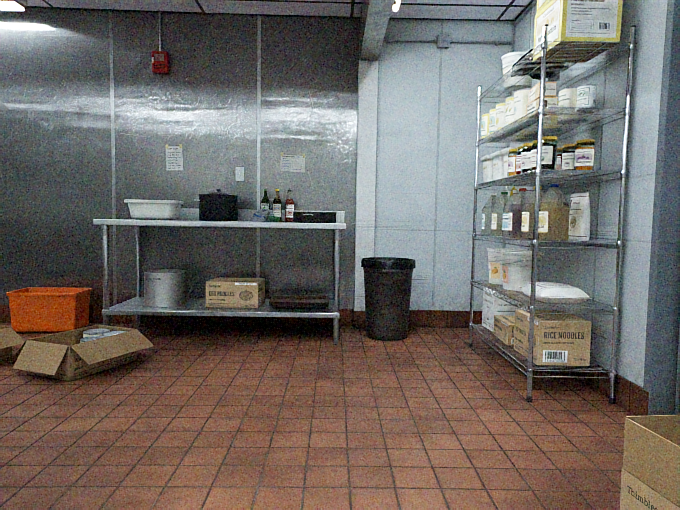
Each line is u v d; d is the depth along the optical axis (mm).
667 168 2446
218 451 2139
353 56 4515
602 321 2965
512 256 3377
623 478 1298
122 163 4546
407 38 4512
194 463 2034
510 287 3411
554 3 2763
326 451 2153
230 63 4502
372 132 4453
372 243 4516
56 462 2033
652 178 2529
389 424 2448
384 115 4553
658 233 2467
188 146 4544
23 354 3079
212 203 4068
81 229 4578
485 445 2242
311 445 2207
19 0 4218
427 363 3502
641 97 2635
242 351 3729
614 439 2340
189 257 4608
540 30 2927
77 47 4475
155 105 4516
